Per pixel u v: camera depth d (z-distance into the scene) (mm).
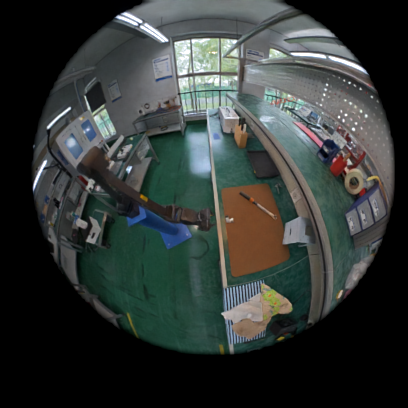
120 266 683
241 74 1266
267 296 223
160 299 505
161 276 757
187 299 574
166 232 928
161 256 946
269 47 1088
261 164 837
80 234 682
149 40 748
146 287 587
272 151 857
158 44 942
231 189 695
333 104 219
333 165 322
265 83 812
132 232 1100
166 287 659
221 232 520
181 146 2360
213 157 907
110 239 925
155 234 1136
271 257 391
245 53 1368
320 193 270
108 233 981
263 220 543
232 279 340
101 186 257
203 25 702
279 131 565
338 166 283
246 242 470
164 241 1077
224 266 393
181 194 1558
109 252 767
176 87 2079
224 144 1028
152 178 1768
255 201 606
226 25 707
